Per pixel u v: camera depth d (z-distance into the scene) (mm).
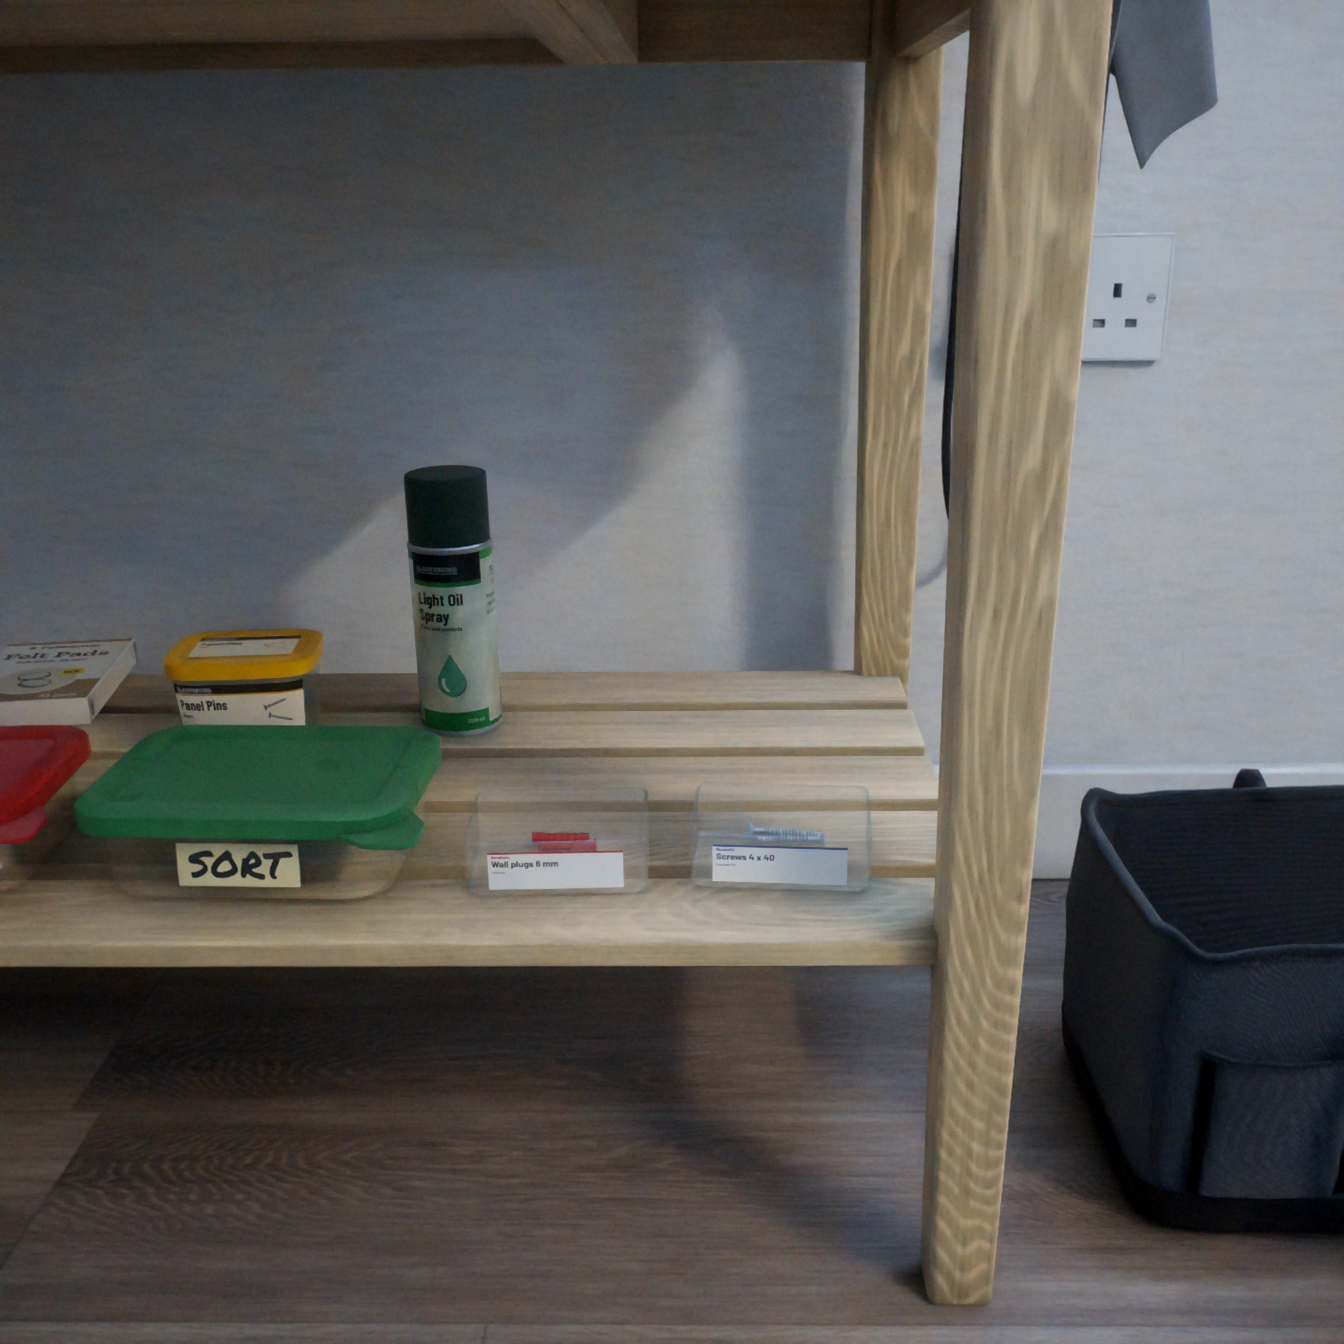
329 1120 843
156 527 1050
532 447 1025
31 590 1069
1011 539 563
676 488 1033
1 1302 709
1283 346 991
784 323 992
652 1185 785
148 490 1041
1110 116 943
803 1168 797
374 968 1006
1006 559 566
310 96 948
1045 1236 743
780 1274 720
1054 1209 763
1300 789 860
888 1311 696
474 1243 744
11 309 999
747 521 1040
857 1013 944
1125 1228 748
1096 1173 790
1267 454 1017
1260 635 1063
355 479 1035
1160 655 1069
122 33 789
